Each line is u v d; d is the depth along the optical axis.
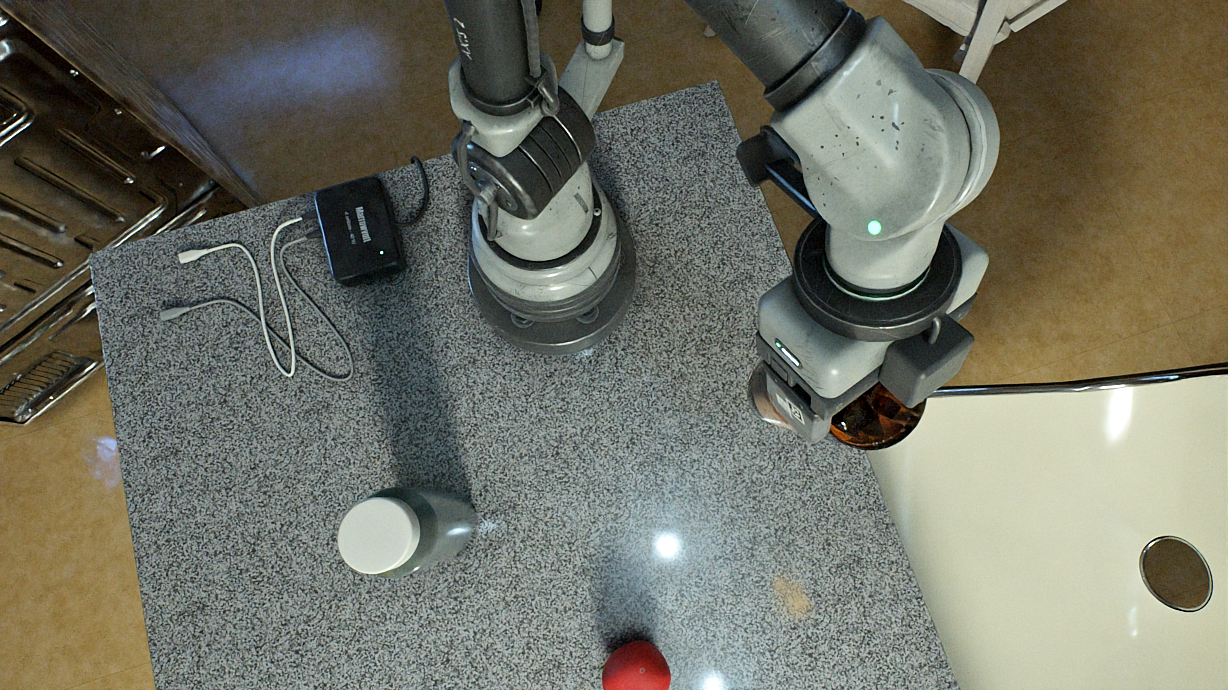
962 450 0.884
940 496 0.880
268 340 0.699
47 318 1.354
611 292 0.676
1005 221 1.733
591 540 0.665
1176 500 0.825
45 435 1.557
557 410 0.694
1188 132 1.804
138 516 0.661
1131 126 1.805
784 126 0.218
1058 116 1.807
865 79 0.200
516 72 0.355
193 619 0.641
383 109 1.768
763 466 0.686
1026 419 0.879
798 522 0.674
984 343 1.657
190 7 1.826
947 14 1.460
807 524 0.673
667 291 0.726
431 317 0.714
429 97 1.779
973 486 0.887
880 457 0.887
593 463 0.683
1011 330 1.666
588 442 0.687
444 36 1.822
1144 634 0.836
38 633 1.460
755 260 0.736
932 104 0.198
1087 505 0.886
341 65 1.795
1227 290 1.703
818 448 0.691
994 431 0.883
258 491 0.669
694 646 0.645
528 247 0.517
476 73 0.353
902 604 0.658
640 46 1.828
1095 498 0.884
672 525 0.670
